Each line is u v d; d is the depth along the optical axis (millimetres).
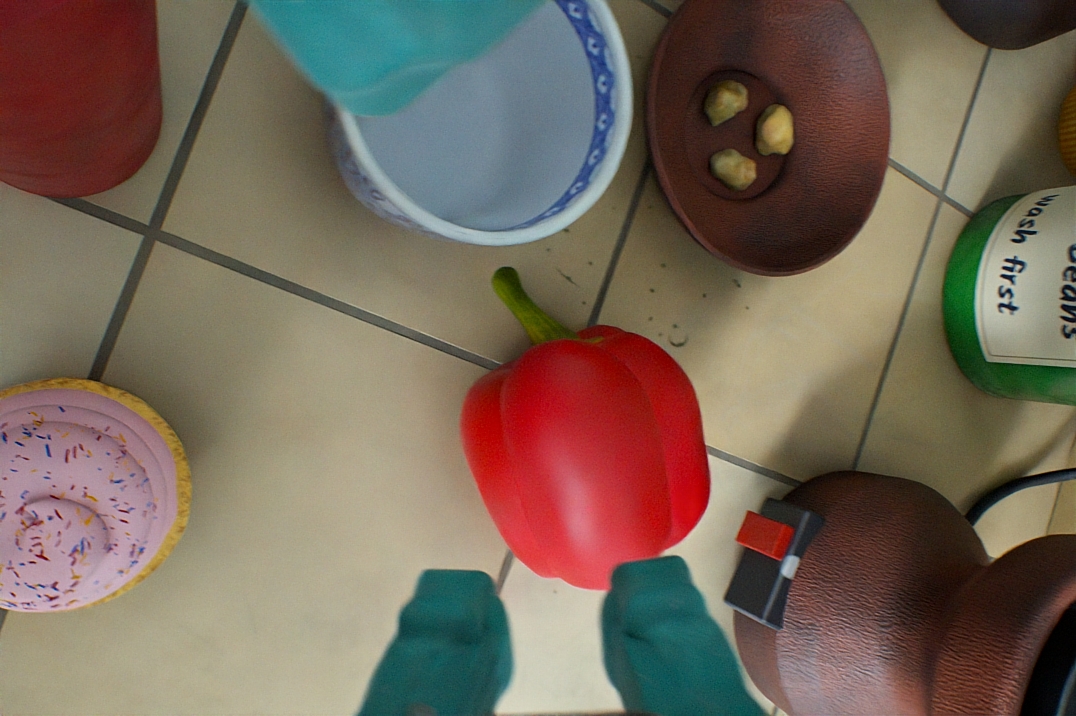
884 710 307
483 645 140
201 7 243
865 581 305
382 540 278
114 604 245
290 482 264
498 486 250
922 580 301
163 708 253
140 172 239
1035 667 253
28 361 231
